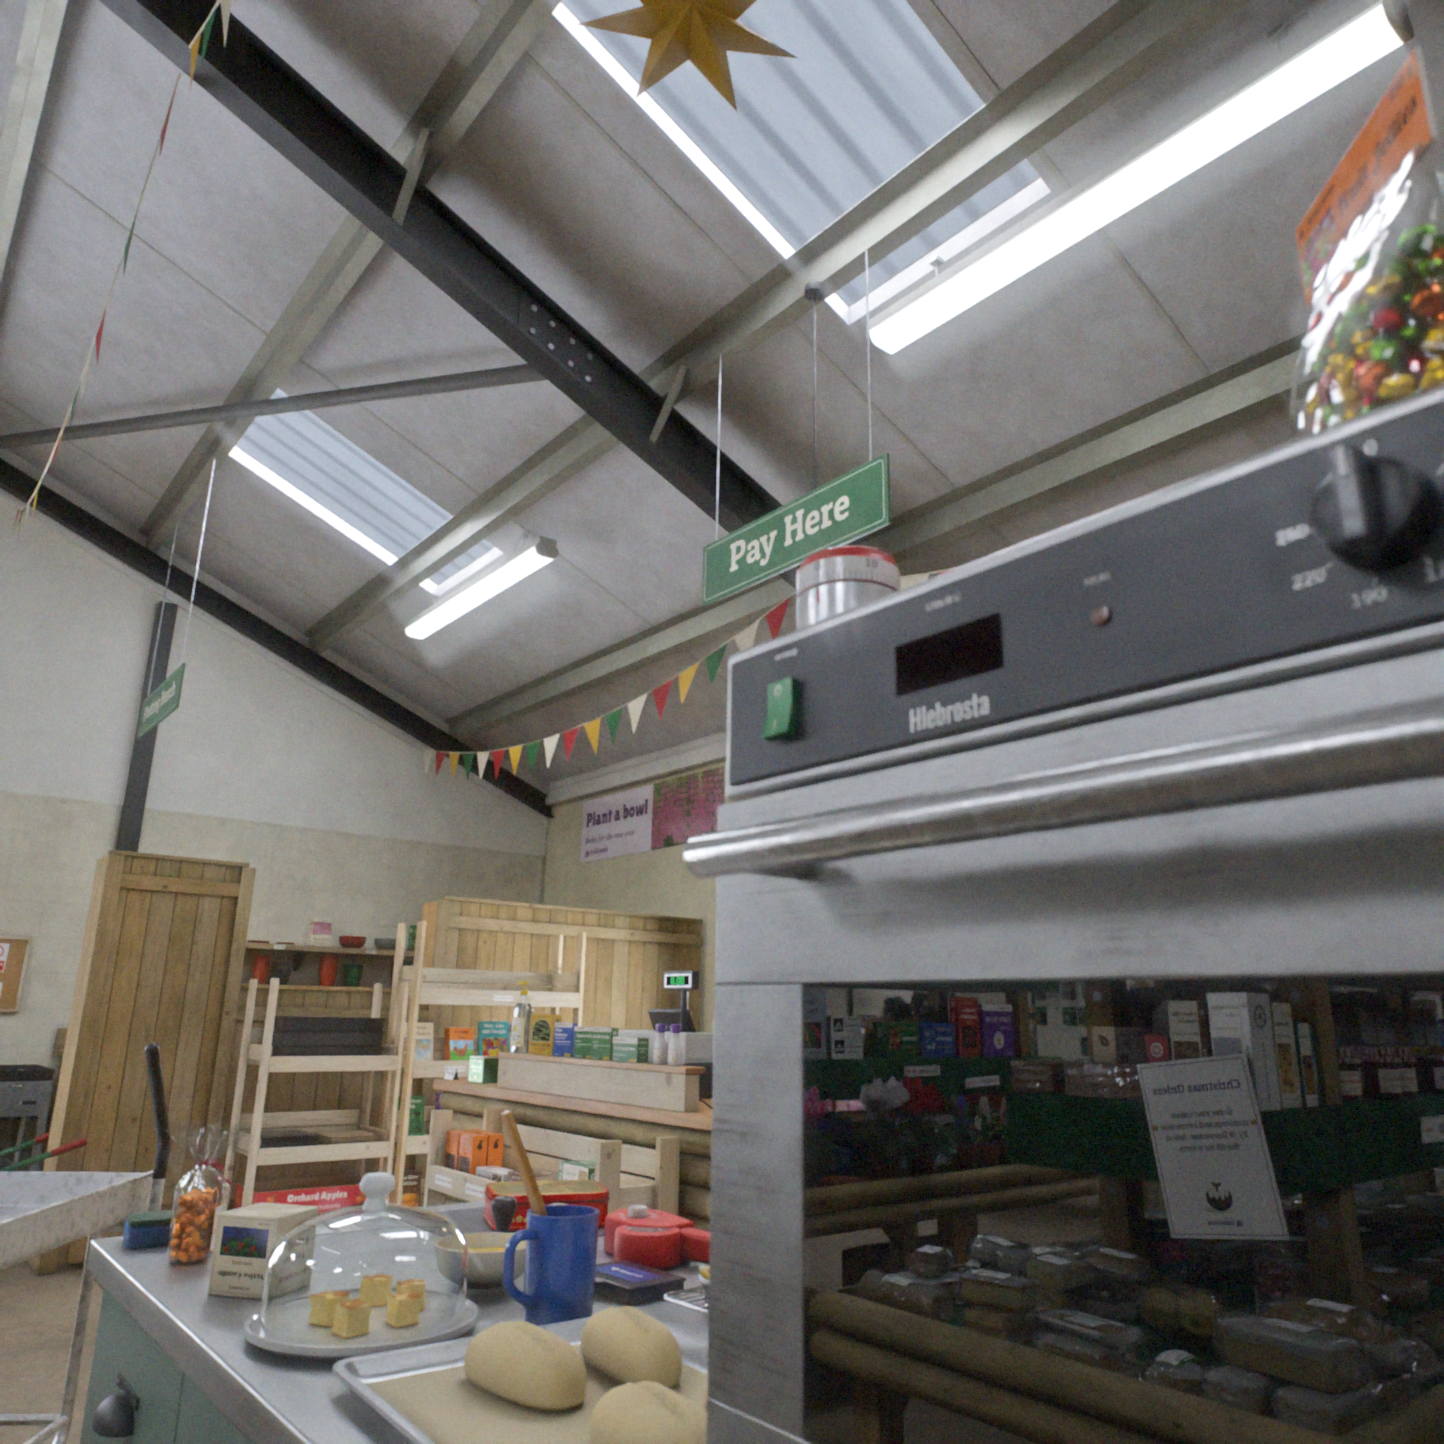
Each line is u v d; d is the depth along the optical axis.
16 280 5.736
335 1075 5.705
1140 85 3.248
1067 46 3.212
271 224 4.825
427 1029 5.731
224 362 5.787
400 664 8.350
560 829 9.261
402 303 4.995
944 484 4.915
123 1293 1.190
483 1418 0.778
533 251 4.499
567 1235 1.028
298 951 7.853
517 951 6.518
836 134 3.757
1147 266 3.728
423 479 6.144
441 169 4.290
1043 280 3.895
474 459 5.838
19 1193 2.559
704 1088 3.328
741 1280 0.524
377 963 8.274
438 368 5.301
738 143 3.898
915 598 0.517
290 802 8.095
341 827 8.303
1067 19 3.157
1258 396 3.900
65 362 6.249
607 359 4.700
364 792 8.473
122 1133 5.045
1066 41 3.204
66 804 7.163
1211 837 0.381
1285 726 0.313
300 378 5.703
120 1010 5.137
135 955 5.222
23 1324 4.001
